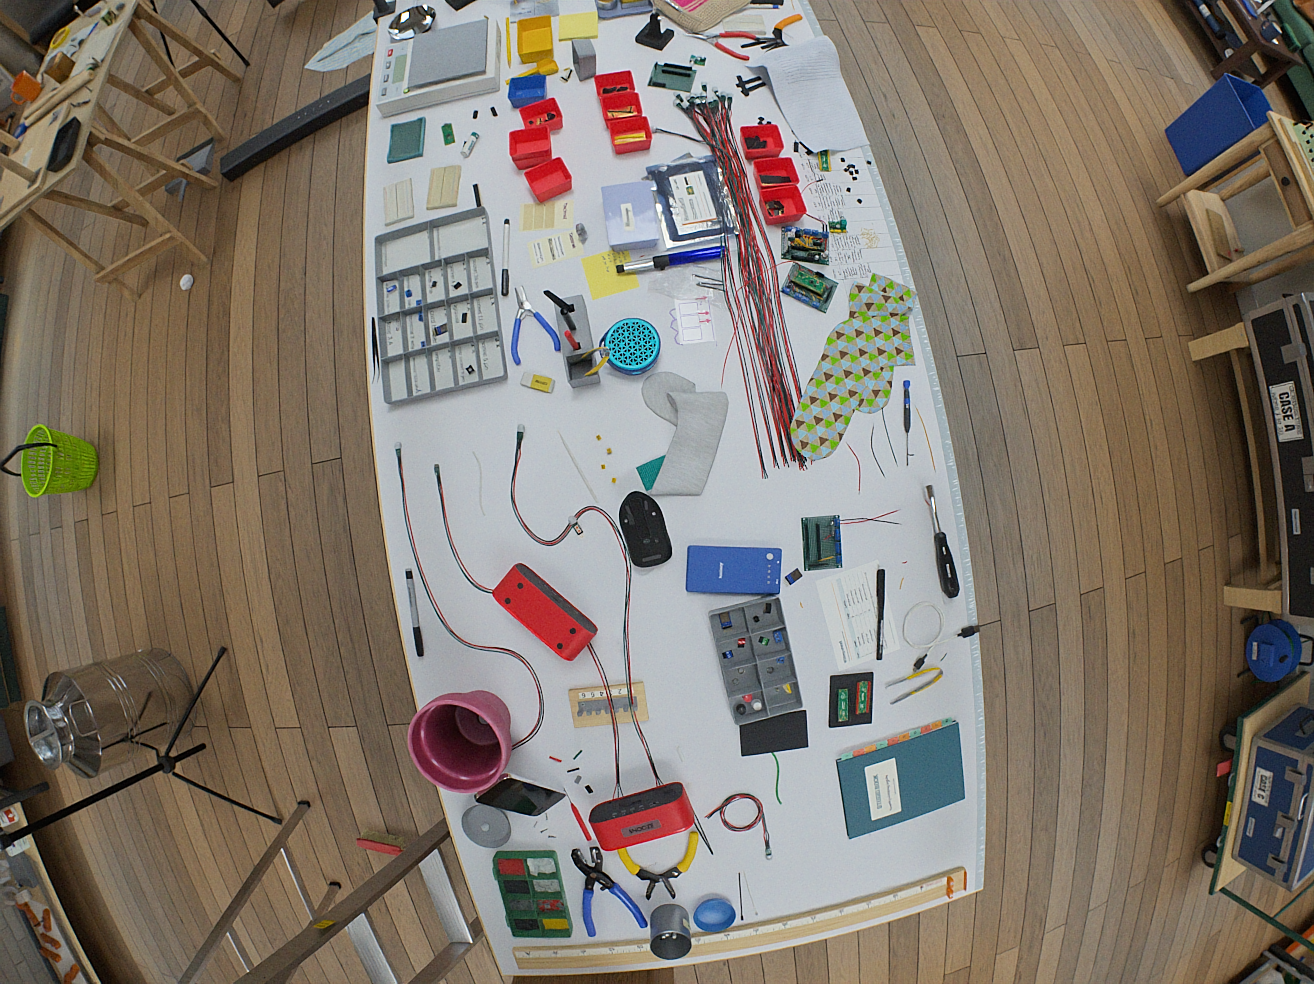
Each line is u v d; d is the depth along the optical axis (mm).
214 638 1531
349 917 899
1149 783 1497
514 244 834
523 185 840
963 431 1573
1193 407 1582
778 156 839
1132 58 1688
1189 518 1557
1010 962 1455
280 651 1531
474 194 837
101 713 1085
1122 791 1497
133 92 1376
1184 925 1440
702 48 859
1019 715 1520
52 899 1221
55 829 1459
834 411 816
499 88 845
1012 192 1624
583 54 790
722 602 802
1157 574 1545
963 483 1564
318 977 1448
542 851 772
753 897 773
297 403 1577
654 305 827
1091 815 1493
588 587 803
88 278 1615
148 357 1590
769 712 775
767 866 776
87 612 1531
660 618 801
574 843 779
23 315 1610
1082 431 1574
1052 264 1609
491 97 852
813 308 828
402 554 805
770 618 799
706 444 810
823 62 828
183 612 1536
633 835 714
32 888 1224
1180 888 1457
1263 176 1221
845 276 831
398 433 816
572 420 817
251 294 1600
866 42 1661
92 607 1533
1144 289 1608
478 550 806
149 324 1598
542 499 810
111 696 1154
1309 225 944
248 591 1542
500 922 768
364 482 1563
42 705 935
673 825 714
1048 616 1539
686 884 774
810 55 818
